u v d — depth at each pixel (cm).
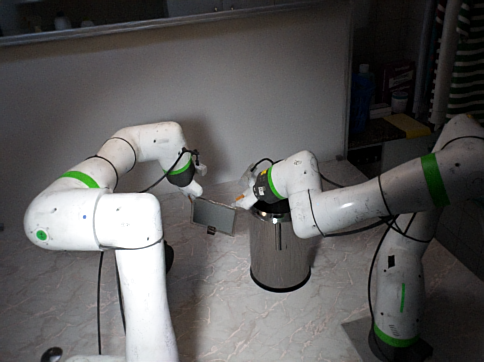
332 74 215.6
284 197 125.2
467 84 187.1
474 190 94.0
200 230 187.6
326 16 202.3
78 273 168.1
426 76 203.8
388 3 282.3
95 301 153.9
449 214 279.4
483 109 195.4
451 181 94.8
